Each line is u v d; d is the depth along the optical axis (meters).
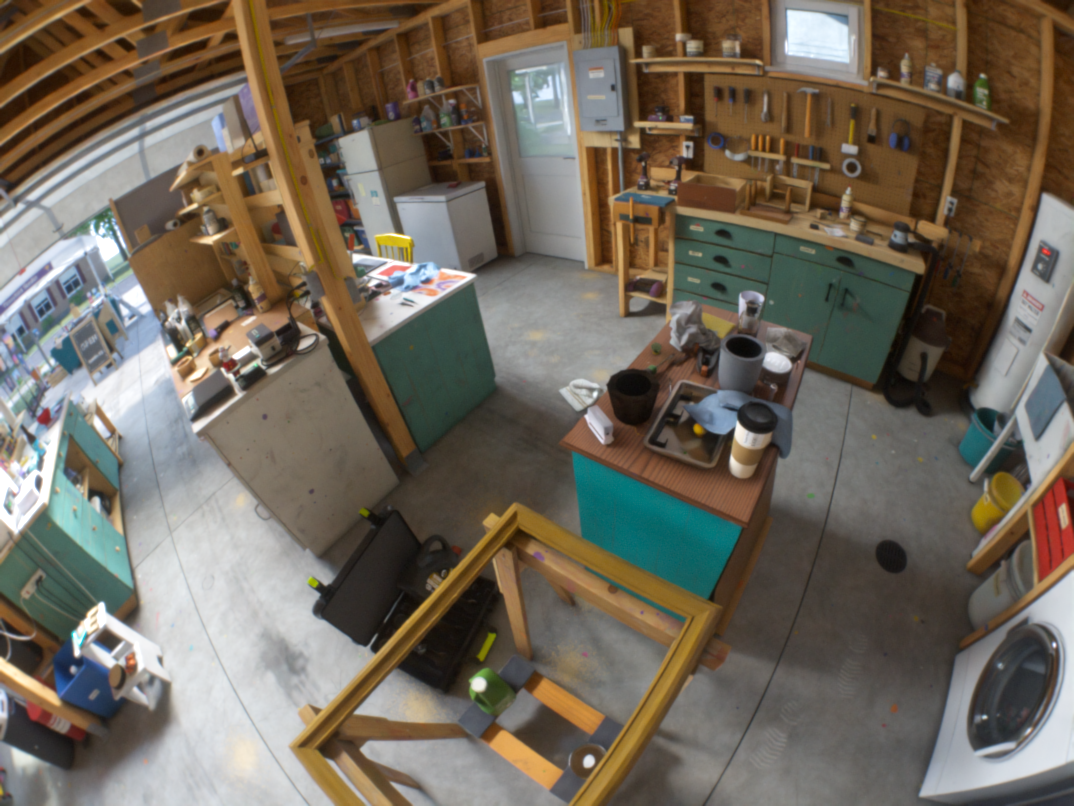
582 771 0.857
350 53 3.555
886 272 1.663
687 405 0.974
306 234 1.251
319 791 0.938
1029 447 0.994
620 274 2.805
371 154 3.472
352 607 1.266
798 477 1.786
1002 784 0.324
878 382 2.190
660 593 0.785
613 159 2.922
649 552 1.084
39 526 0.928
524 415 2.343
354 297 1.525
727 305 2.420
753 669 1.196
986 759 0.439
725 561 0.895
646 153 2.436
